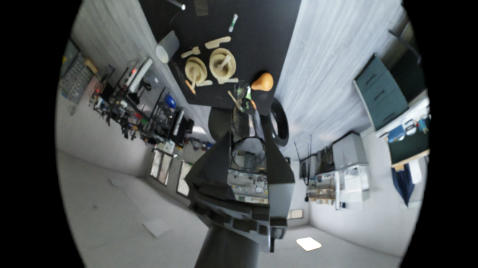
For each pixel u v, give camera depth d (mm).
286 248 1770
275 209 71
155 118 1484
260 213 51
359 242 787
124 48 724
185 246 1309
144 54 932
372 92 455
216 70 399
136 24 547
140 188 2386
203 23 254
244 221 55
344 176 1839
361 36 363
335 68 775
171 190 3612
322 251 1271
